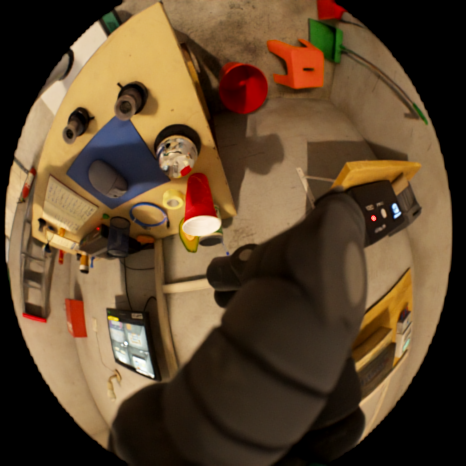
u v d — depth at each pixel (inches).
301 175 19.85
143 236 18.86
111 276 23.05
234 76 22.18
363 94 11.92
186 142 7.17
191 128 7.37
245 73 21.60
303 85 18.00
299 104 25.87
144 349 14.37
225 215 19.39
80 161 5.50
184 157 7.39
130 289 20.99
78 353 19.10
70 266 31.58
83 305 23.48
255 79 20.26
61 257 24.51
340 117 22.35
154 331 17.86
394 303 9.05
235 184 22.04
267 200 20.06
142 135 6.80
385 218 6.56
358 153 18.59
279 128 24.07
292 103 26.37
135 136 6.54
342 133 20.79
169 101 5.56
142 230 17.94
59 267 25.12
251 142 24.18
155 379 12.65
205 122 7.43
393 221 6.16
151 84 4.28
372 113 12.45
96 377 15.49
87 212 10.03
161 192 12.32
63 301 22.92
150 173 9.74
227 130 26.74
